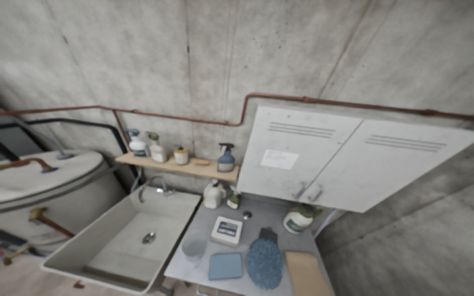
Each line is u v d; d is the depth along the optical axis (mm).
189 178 1043
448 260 494
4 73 736
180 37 508
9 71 723
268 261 627
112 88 684
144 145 780
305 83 532
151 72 604
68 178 678
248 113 646
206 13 456
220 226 737
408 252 603
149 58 570
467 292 442
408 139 358
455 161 536
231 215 886
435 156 373
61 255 657
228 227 736
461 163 520
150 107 715
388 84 492
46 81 723
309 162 456
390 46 432
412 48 427
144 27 508
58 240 781
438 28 394
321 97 553
